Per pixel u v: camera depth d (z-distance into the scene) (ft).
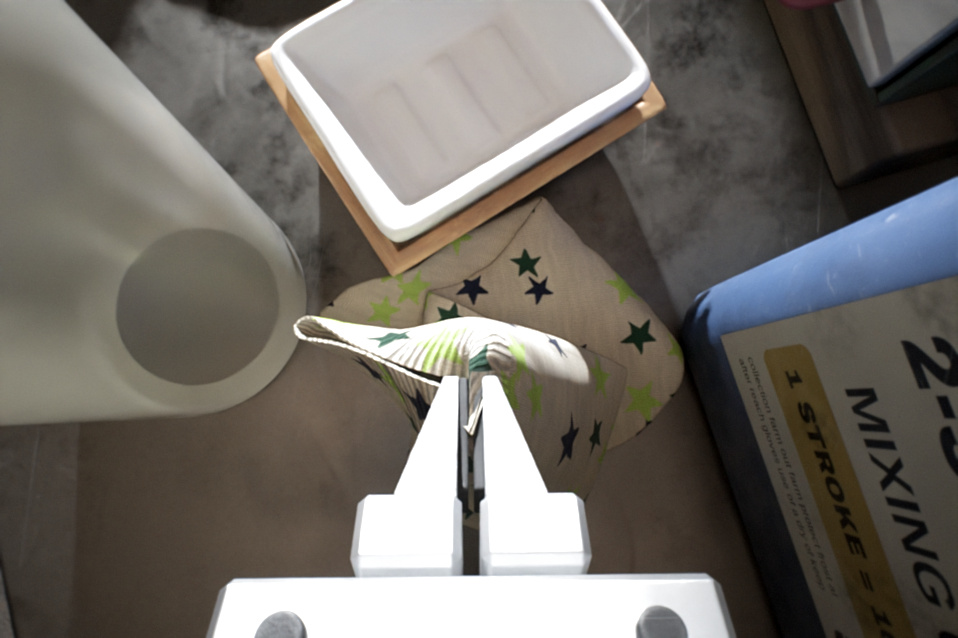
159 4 0.874
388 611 0.251
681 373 0.786
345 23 0.722
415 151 0.778
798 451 0.605
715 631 0.246
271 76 0.740
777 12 0.896
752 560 0.806
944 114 0.769
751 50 0.912
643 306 0.803
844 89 0.814
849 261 0.481
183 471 0.785
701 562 0.803
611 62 0.739
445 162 0.781
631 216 0.865
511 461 0.353
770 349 0.602
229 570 0.771
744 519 0.778
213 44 0.870
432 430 0.375
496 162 0.706
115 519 0.773
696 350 0.774
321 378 0.811
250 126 0.855
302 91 0.698
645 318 0.795
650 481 0.814
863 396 0.488
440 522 0.309
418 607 0.252
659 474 0.816
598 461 0.748
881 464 0.490
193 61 0.865
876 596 0.547
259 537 0.779
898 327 0.431
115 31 0.865
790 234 0.874
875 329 0.454
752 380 0.654
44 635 0.750
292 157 0.852
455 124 0.793
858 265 0.468
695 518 0.810
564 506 0.316
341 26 0.723
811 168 0.890
